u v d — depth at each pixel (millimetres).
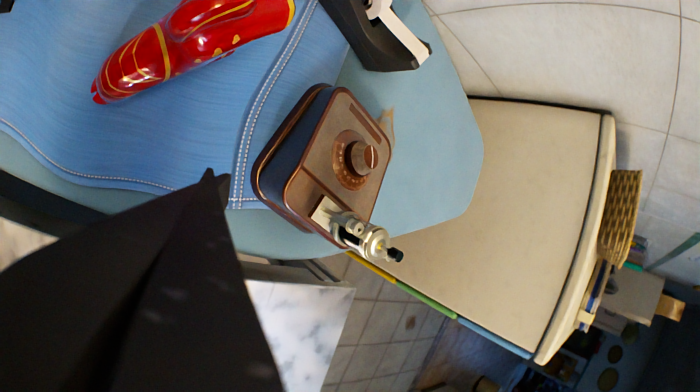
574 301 370
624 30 210
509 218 512
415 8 346
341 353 1624
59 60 141
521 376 6012
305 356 334
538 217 466
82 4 139
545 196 464
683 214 443
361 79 323
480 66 515
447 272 584
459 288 552
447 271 584
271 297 292
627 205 350
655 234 755
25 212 152
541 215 462
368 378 1842
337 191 258
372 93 335
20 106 123
